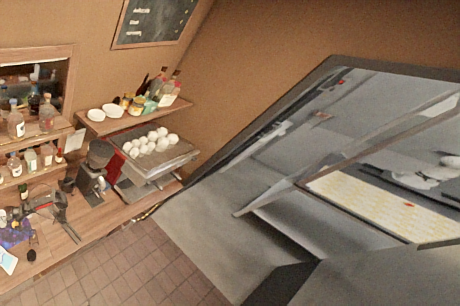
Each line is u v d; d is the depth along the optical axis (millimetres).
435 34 568
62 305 1467
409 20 596
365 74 1979
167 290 1557
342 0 691
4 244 1093
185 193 2398
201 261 1743
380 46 648
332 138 2250
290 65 841
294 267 1529
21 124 803
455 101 1619
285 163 2672
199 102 1232
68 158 1515
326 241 1719
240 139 1071
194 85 1235
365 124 2032
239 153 2276
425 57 588
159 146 1298
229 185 2522
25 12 637
